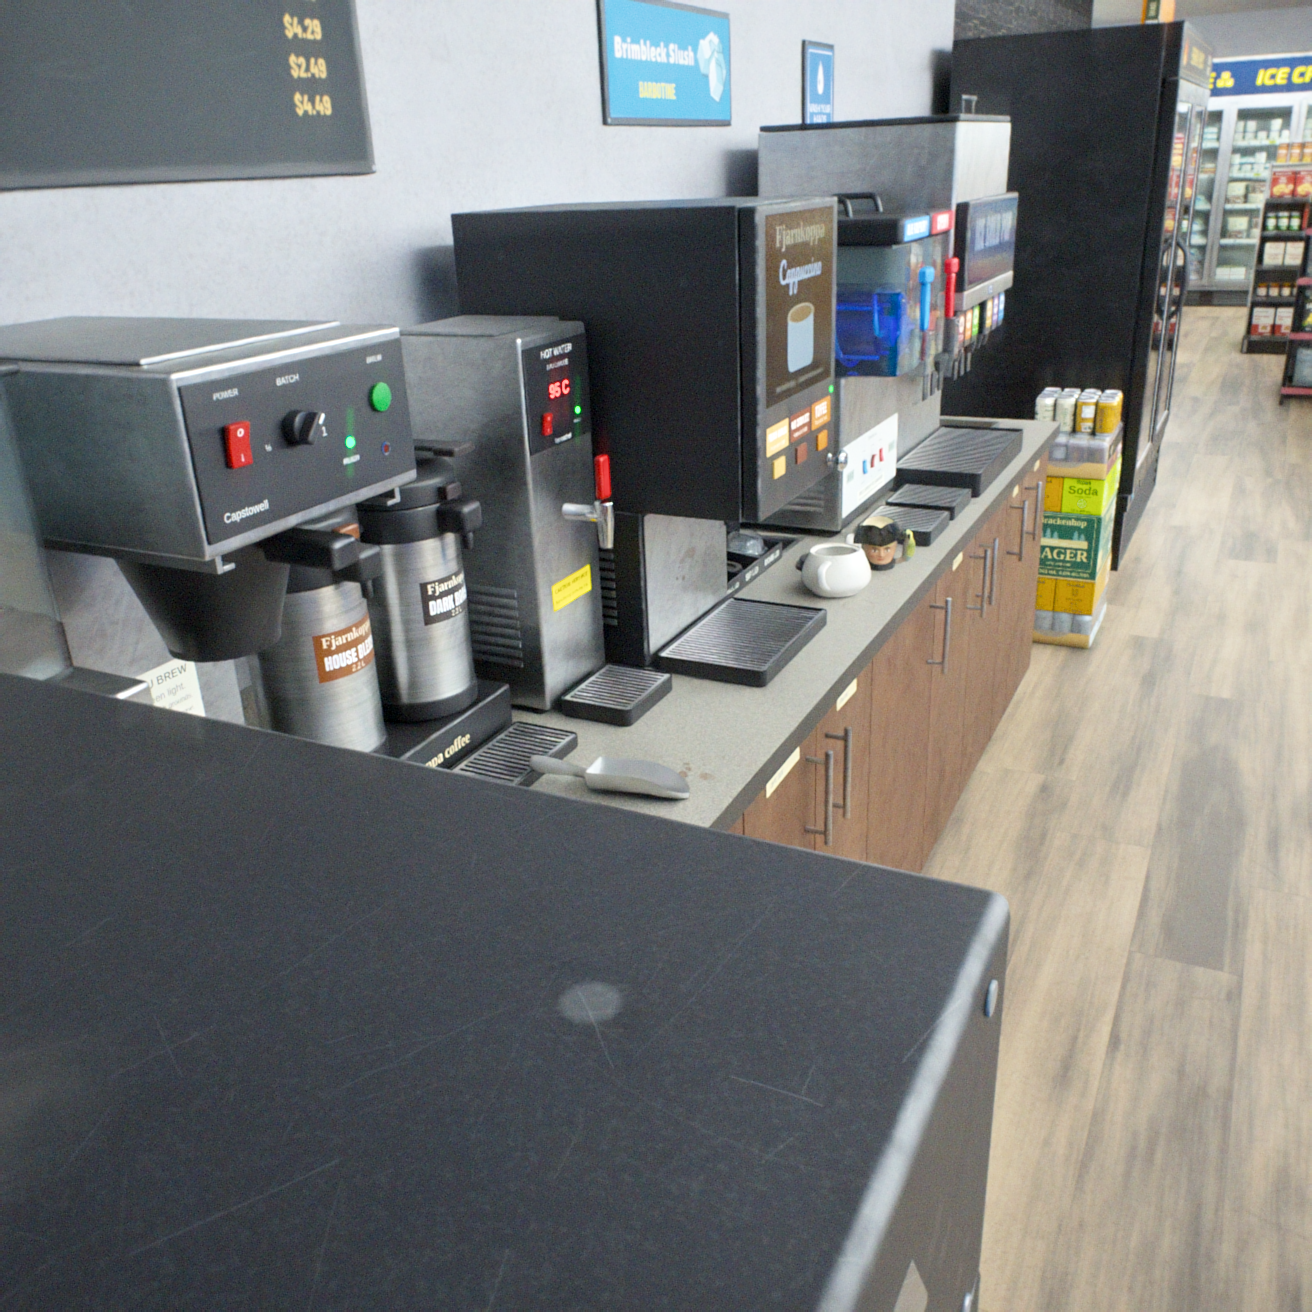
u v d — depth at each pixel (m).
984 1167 0.280
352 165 1.730
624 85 2.375
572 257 1.722
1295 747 3.493
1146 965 2.599
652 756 1.663
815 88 3.278
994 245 2.842
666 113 2.545
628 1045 0.220
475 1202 0.188
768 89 3.030
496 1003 0.233
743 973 0.238
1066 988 2.540
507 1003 0.233
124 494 0.900
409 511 1.507
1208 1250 1.927
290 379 0.932
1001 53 4.113
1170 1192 2.036
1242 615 4.473
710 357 1.681
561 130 2.221
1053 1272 1.902
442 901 0.266
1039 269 4.307
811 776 1.922
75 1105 0.212
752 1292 0.171
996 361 4.492
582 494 1.784
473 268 1.804
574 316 1.755
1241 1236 1.949
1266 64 11.654
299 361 0.938
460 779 0.319
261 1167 0.197
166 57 1.426
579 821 0.296
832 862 0.274
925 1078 0.210
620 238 1.677
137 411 0.861
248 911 0.266
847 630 2.071
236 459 0.887
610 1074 0.213
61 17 1.301
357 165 1.740
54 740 0.353
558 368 1.670
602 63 2.299
